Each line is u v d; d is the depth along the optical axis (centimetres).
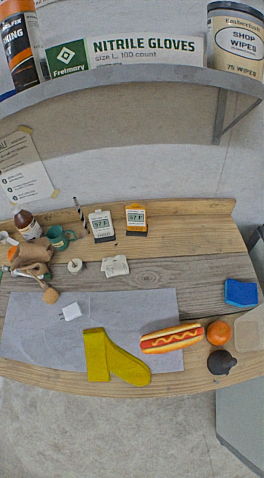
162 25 13.0
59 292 48.7
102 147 42.1
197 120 34.4
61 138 38.4
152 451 71.3
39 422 84.3
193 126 36.1
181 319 42.1
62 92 14.9
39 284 51.0
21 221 48.6
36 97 14.6
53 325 43.3
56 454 68.1
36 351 39.2
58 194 55.1
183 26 12.5
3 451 59.3
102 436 80.5
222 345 36.8
